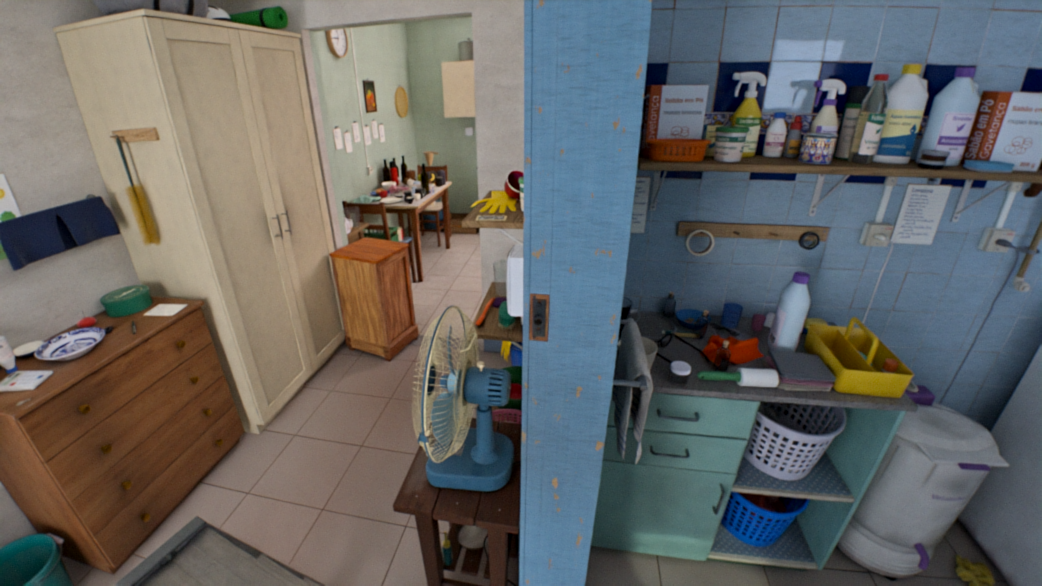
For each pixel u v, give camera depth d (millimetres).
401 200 4023
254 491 1979
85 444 1439
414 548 1705
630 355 977
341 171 3857
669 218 1529
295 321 2515
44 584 1355
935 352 1505
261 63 2106
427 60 5131
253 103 2066
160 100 1612
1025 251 1272
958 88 1080
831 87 1193
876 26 1165
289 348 2484
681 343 1465
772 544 1543
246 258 2107
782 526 1453
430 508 1175
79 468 1418
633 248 1602
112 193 1857
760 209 1448
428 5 2199
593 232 657
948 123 1110
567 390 788
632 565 1599
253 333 2184
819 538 1463
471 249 4987
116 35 1538
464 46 4734
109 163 1792
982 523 1488
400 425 2372
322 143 2679
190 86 1714
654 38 1311
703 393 1232
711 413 1256
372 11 2266
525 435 854
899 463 1320
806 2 1183
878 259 1424
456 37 4958
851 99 1209
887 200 1335
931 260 1384
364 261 2678
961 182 1269
